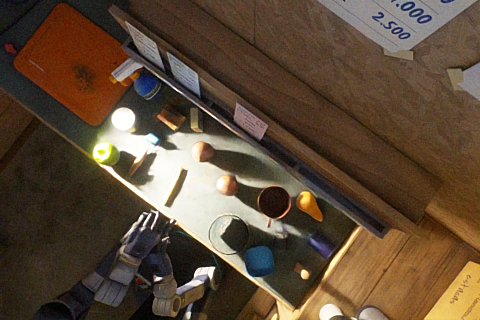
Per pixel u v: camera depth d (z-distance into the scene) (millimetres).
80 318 865
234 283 1770
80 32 979
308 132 620
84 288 882
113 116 906
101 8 991
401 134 548
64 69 973
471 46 287
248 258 928
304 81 625
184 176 955
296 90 626
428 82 373
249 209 947
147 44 610
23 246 1793
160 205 949
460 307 806
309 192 908
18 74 980
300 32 466
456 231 864
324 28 416
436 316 851
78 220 1800
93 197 1808
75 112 965
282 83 627
